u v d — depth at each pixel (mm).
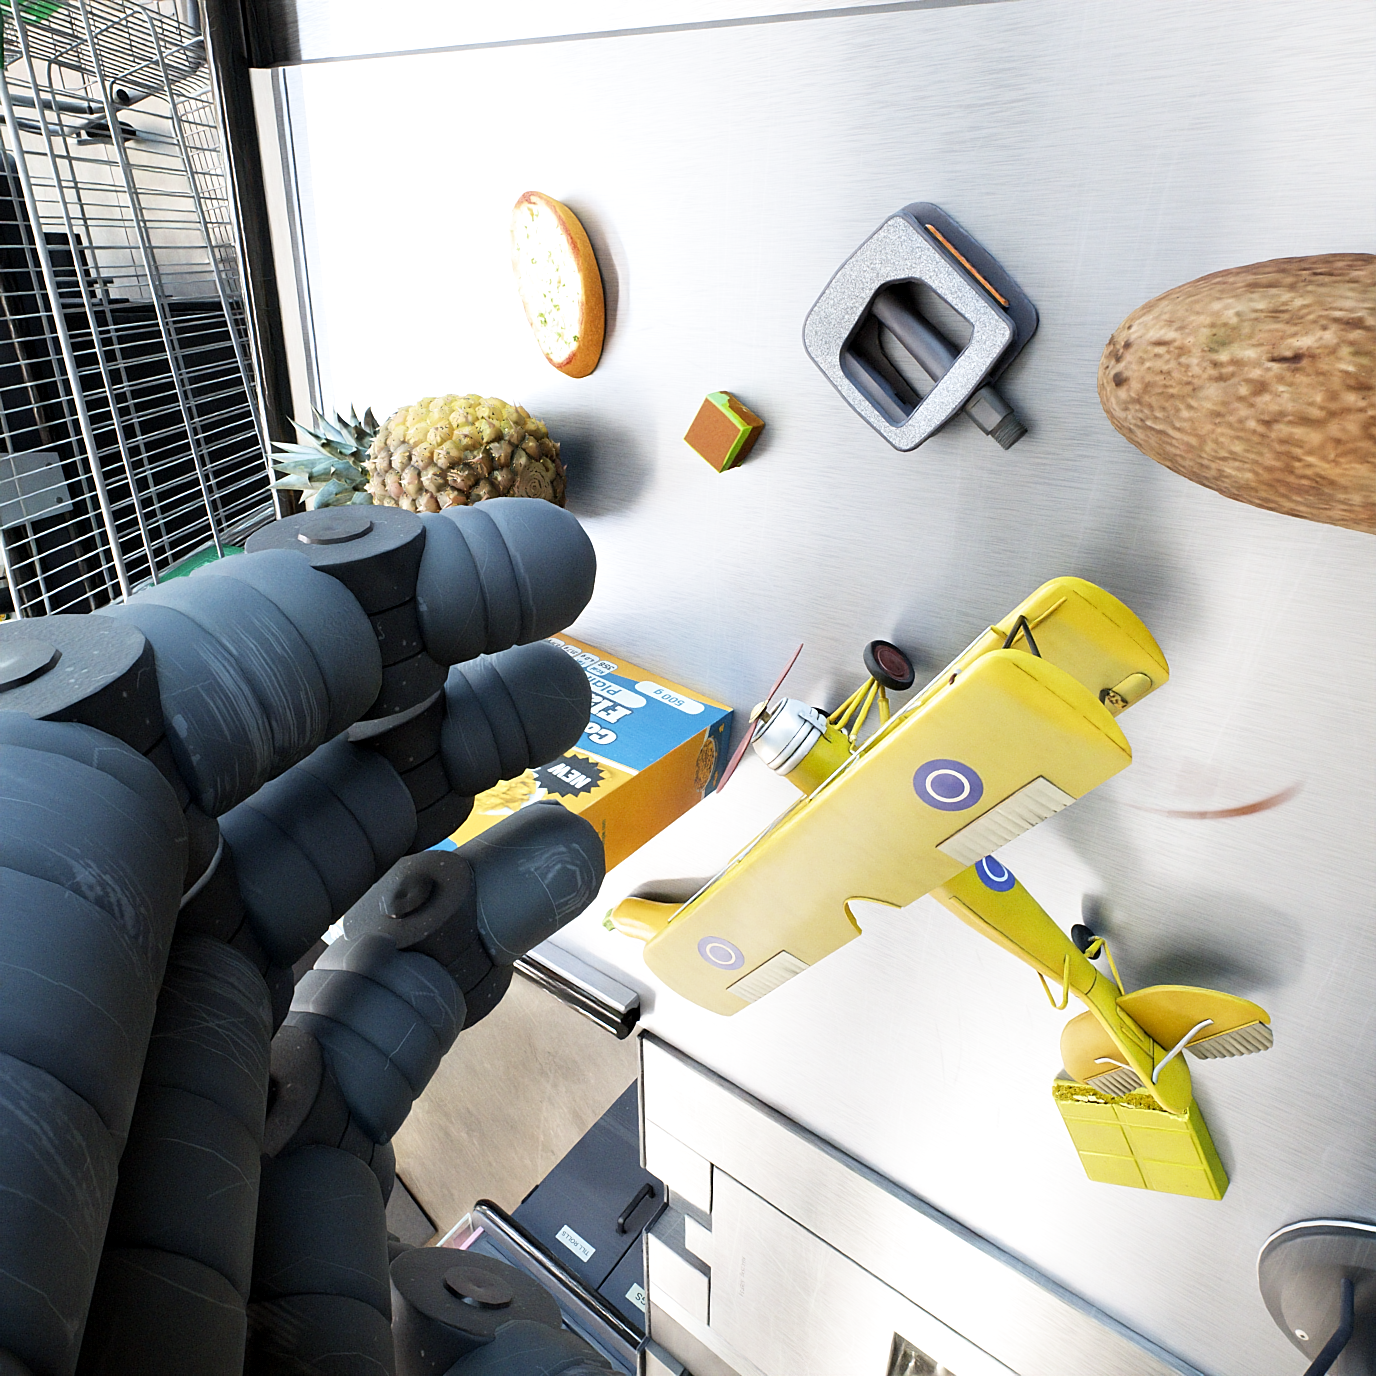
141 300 1680
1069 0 360
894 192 428
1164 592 417
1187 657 421
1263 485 318
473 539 89
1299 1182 480
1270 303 299
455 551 88
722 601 585
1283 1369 529
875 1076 657
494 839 120
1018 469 438
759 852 430
